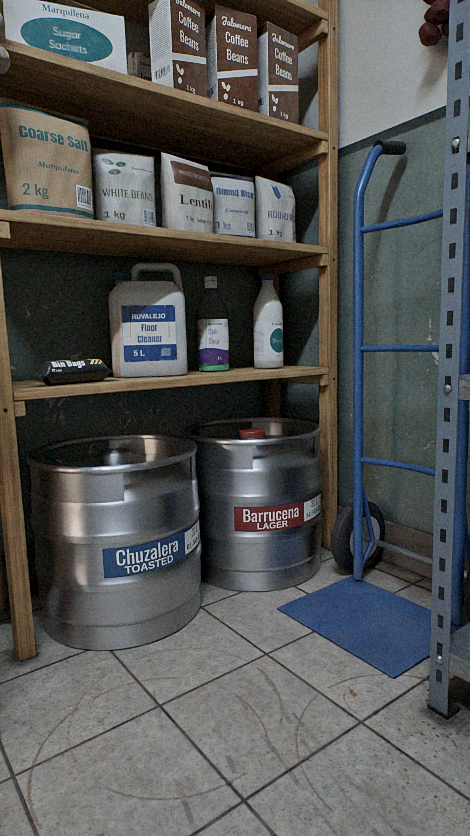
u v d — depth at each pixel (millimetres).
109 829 713
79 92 1136
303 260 1554
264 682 1008
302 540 1386
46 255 1341
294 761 819
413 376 1400
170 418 1604
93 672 1053
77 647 1133
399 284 1404
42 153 1049
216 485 1347
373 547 1470
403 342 1414
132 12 1354
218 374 1356
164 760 827
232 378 1344
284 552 1359
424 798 748
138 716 926
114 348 1302
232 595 1353
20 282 1311
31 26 1063
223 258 1528
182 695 977
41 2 1065
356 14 1422
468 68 751
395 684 992
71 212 1089
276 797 756
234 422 1668
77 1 1305
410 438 1429
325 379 1546
